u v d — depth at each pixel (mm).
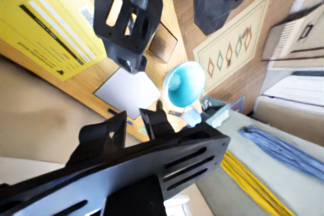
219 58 1366
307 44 1533
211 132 68
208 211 873
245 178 912
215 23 360
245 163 1076
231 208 922
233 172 993
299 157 870
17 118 175
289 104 2180
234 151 1196
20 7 200
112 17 248
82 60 265
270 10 1322
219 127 1499
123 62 143
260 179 954
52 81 264
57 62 249
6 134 154
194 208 614
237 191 970
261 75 2125
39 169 147
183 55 380
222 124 1508
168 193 66
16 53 223
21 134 165
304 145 980
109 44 79
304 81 2378
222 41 1241
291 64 1765
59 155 185
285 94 2361
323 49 1474
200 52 1187
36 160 159
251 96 2479
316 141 2268
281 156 933
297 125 2323
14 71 227
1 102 175
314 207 776
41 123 196
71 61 258
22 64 233
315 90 2155
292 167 904
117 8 245
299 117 2187
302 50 1548
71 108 282
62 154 190
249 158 1088
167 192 65
